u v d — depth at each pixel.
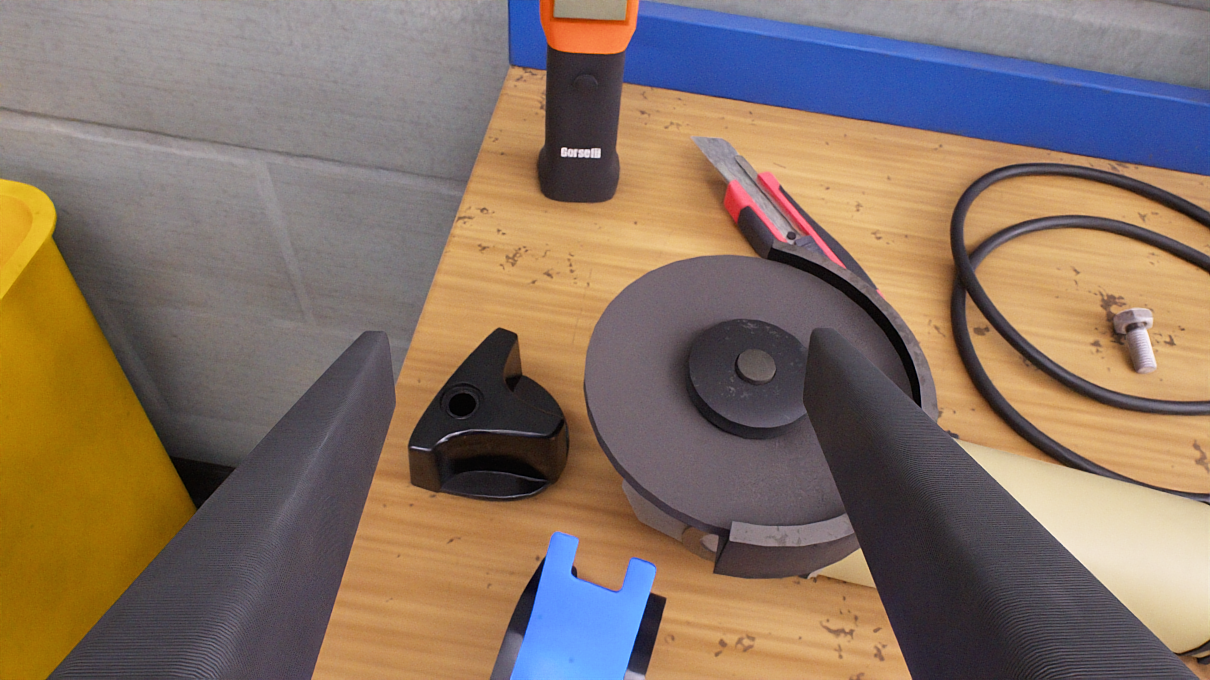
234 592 0.082
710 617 0.350
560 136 0.448
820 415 0.139
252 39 0.600
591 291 0.445
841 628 0.351
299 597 0.095
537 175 0.493
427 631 0.338
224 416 1.037
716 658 0.340
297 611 0.095
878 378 0.126
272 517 0.093
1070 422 0.420
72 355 0.764
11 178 0.753
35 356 0.714
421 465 0.336
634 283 0.326
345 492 0.115
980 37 0.523
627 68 0.539
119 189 0.744
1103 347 0.450
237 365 0.942
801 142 0.528
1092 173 0.523
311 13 0.577
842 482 0.128
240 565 0.086
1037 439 0.406
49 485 0.764
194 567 0.085
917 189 0.511
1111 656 0.075
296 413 0.115
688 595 0.354
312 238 0.758
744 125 0.533
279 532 0.092
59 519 0.788
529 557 0.359
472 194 0.480
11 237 0.746
